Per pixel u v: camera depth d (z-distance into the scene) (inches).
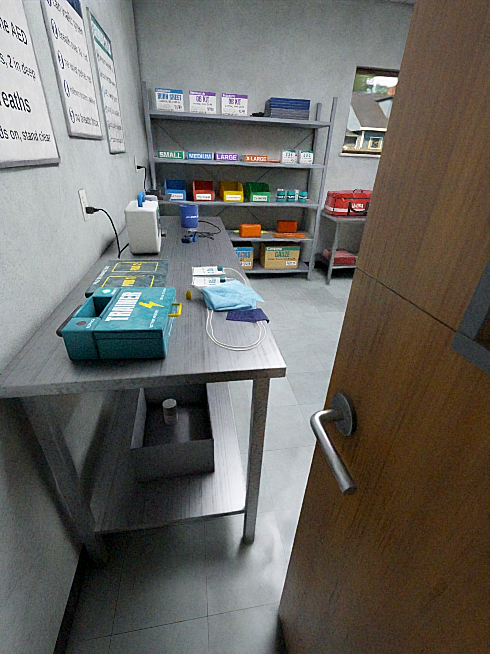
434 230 11.40
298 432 67.03
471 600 10.82
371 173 146.24
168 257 57.72
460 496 11.00
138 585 42.40
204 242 68.35
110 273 46.98
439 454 11.83
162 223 84.15
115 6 78.91
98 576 43.10
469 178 9.90
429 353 12.01
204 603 41.00
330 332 105.97
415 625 13.82
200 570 44.21
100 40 62.37
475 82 9.50
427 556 12.81
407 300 13.10
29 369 27.44
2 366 27.32
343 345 18.71
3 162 27.98
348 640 20.54
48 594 33.34
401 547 14.45
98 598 41.00
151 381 27.61
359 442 17.58
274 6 111.37
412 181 12.33
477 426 10.16
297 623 31.96
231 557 45.79
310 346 97.62
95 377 26.85
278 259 144.02
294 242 149.29
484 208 9.47
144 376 27.29
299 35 116.57
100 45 62.20
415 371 12.82
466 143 9.92
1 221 28.11
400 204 13.09
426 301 12.00
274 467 59.28
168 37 110.89
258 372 29.13
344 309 122.56
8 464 27.54
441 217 11.06
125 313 30.27
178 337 33.16
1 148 28.07
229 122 124.44
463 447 10.75
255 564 45.14
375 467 16.15
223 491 45.57
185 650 37.07
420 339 12.43
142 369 28.10
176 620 39.40
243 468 58.82
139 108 110.05
